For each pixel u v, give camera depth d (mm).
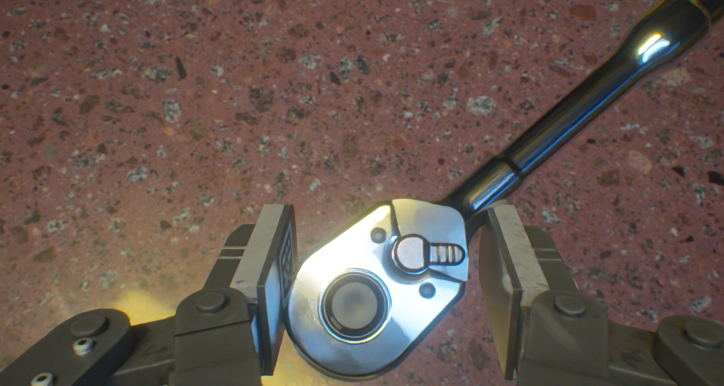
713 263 441
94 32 497
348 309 130
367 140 469
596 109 144
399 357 129
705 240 448
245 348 96
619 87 145
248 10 514
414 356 405
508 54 508
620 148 476
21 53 486
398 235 134
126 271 420
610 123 485
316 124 473
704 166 472
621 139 479
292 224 145
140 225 433
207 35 502
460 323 415
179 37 499
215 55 494
